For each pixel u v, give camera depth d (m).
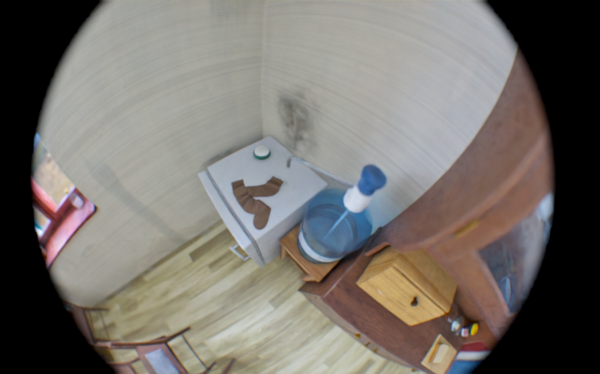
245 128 0.936
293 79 0.611
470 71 0.140
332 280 0.592
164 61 0.355
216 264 1.167
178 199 0.864
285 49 0.535
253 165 0.802
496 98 0.109
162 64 0.358
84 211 0.306
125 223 0.581
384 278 0.370
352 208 0.438
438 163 0.337
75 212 0.267
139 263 0.806
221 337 0.757
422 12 0.136
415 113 0.332
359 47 0.338
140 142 0.481
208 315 0.862
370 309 0.409
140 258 0.798
